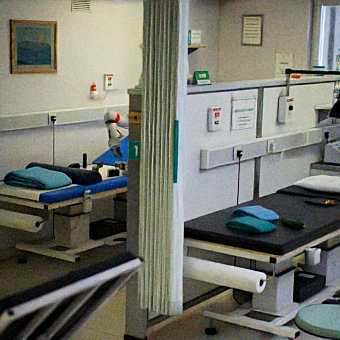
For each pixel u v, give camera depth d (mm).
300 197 5260
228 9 8297
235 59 8325
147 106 4147
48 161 6478
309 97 5963
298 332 4450
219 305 5261
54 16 6336
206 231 4309
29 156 6291
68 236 6043
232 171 5135
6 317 2272
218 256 5117
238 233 4266
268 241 4121
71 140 6679
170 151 4085
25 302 2350
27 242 6384
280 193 5417
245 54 8251
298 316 3614
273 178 5630
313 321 3539
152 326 4854
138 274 4311
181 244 4184
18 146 6178
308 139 5917
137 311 4489
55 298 2435
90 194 5687
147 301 4307
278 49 8031
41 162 6412
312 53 7920
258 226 4267
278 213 4780
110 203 7219
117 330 4774
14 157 6157
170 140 4074
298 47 7905
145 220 4249
